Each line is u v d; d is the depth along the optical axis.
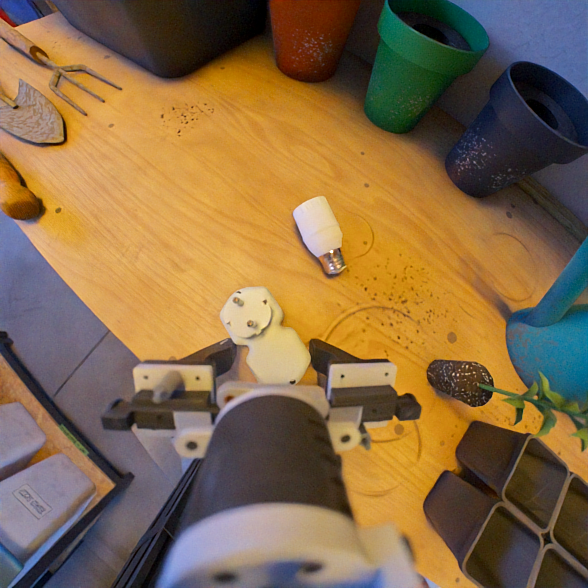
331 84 0.296
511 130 0.178
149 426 0.098
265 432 0.064
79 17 0.243
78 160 0.225
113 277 0.200
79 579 0.725
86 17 0.233
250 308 0.150
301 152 0.258
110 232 0.210
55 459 0.710
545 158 0.176
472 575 0.122
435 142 0.290
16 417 0.717
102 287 0.197
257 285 0.214
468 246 0.254
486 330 0.230
